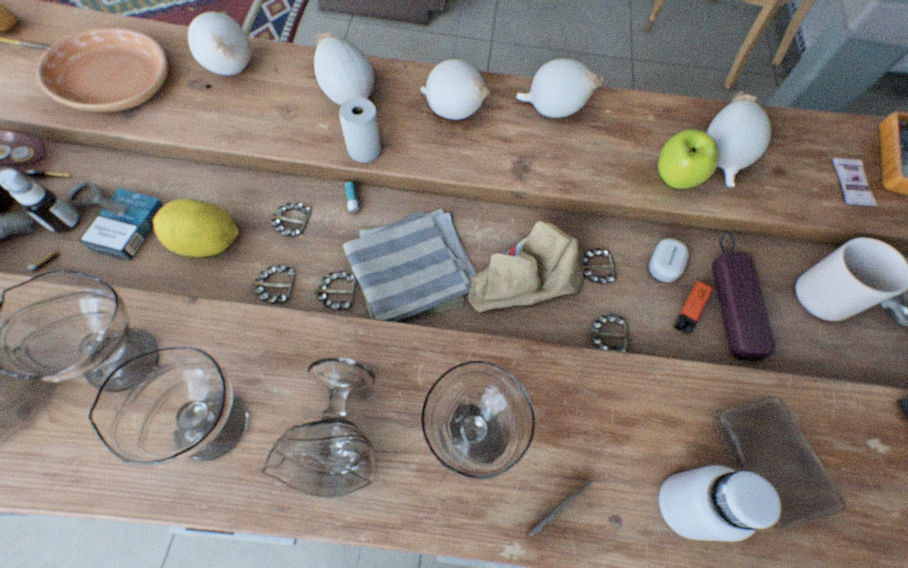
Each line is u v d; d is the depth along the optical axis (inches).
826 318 26.86
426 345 23.50
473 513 20.39
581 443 21.95
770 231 28.80
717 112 31.78
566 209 28.97
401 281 25.88
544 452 21.66
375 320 23.92
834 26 64.51
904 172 29.21
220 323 23.32
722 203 28.53
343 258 26.86
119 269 25.70
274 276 26.11
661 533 20.56
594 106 31.36
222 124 28.67
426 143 29.10
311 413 21.75
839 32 63.19
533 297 25.89
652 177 29.07
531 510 20.59
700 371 23.85
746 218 28.17
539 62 81.35
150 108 28.80
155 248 26.37
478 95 27.58
